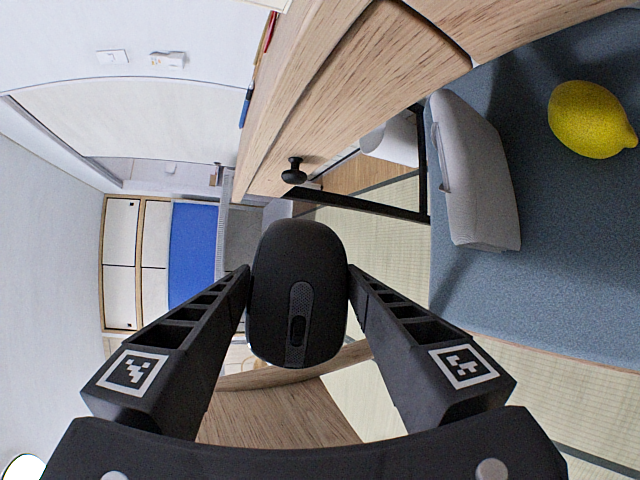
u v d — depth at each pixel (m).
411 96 0.143
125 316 2.343
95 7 0.207
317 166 0.308
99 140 0.983
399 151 0.782
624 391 0.180
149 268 2.496
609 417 0.192
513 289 0.223
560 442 0.290
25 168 0.741
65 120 0.664
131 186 2.080
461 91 0.279
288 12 0.131
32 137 0.622
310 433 0.178
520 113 0.200
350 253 1.366
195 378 0.058
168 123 0.969
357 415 1.161
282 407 0.205
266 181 0.386
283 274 0.123
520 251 0.217
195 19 0.388
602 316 0.120
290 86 0.130
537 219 0.197
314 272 0.126
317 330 0.125
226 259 2.909
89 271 1.935
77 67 0.379
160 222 2.522
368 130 0.202
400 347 0.068
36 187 0.915
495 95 0.228
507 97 0.212
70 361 1.362
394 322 0.075
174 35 0.425
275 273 0.122
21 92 0.313
